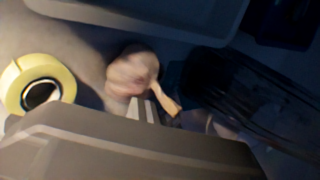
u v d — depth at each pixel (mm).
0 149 99
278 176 514
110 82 234
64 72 205
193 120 396
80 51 229
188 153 110
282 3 410
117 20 189
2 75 192
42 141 99
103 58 248
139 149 104
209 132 406
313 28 461
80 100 251
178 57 313
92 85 253
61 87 215
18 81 184
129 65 228
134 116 154
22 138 98
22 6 183
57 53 216
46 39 205
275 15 411
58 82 216
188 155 108
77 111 116
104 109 275
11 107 188
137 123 121
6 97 182
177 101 315
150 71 233
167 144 112
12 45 190
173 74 317
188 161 106
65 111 113
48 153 89
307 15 468
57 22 205
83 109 119
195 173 102
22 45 195
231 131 357
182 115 337
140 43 241
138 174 93
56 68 199
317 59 484
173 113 231
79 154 94
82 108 120
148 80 237
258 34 324
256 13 333
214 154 114
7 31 183
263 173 111
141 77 231
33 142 99
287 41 423
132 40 260
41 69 192
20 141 98
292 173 496
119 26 193
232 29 283
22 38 193
